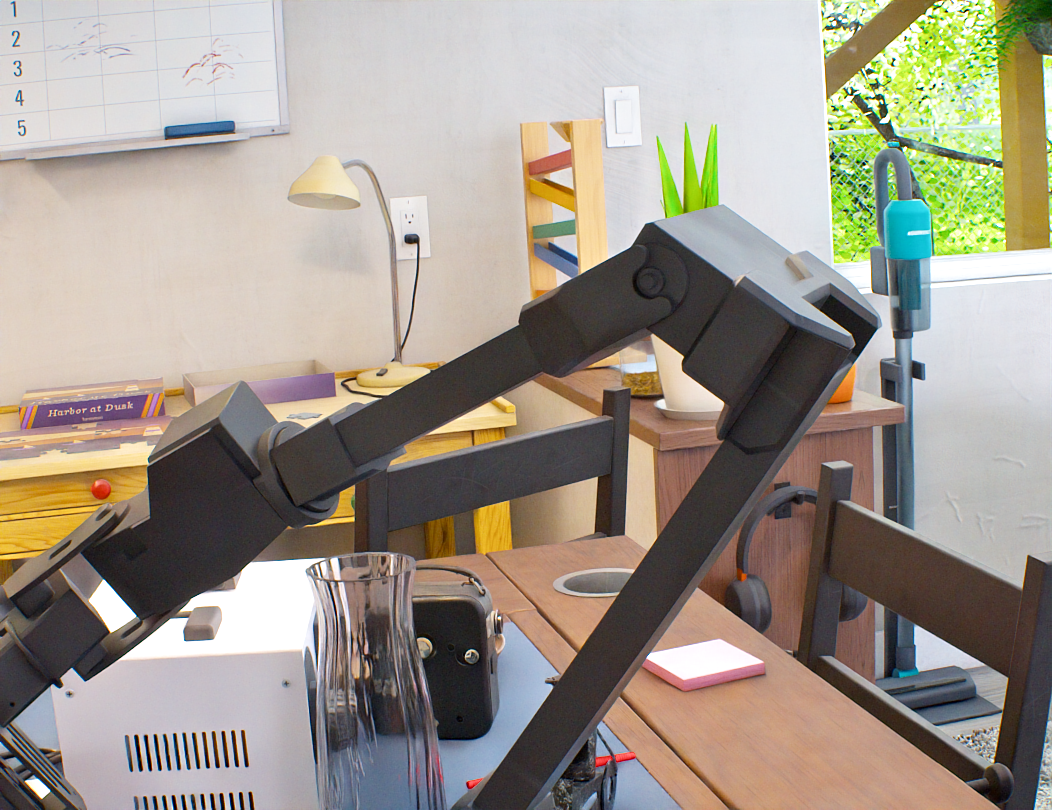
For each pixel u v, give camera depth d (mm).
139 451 2524
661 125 3211
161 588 757
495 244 3169
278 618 1110
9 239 2943
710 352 597
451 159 3122
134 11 2923
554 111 3155
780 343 594
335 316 3116
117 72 2934
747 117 3251
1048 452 3543
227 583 1185
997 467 3516
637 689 1376
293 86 3027
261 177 3040
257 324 3083
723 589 2291
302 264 3085
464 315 3176
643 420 2309
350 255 3105
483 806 704
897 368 3247
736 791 1154
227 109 2995
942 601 1426
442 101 3100
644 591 656
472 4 3083
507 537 2696
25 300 2969
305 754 1057
